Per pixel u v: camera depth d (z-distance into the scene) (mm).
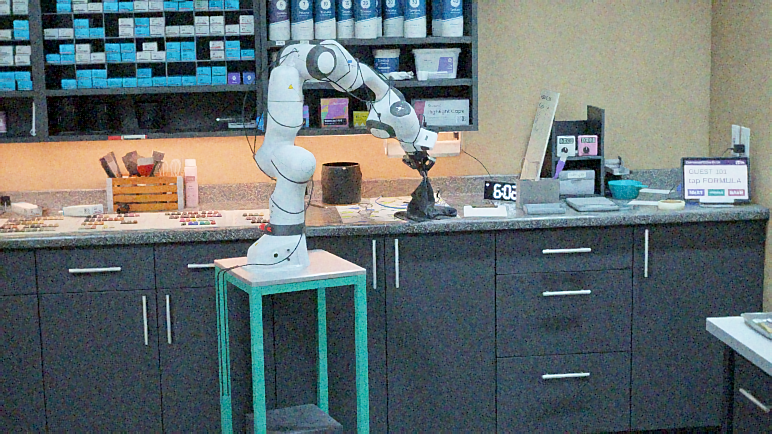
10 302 4388
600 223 4545
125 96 4891
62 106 4704
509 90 5064
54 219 4631
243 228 4413
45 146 4899
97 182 4944
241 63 4919
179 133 4700
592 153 4899
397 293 4536
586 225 4541
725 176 4709
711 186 4706
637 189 4870
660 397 4715
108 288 4418
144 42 4865
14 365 4426
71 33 4630
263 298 4485
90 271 4368
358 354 4100
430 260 4529
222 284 4237
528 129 5099
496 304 4584
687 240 4624
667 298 4653
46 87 4644
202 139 4961
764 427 3304
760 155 4675
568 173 4909
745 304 4691
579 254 4587
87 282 4406
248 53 4713
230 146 4978
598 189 4949
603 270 4609
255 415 3988
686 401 4729
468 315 4579
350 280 4045
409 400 4608
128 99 4894
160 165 4787
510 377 4636
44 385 4451
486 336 4600
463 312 4575
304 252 4113
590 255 4593
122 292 4426
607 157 5155
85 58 4649
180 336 4475
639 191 5068
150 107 4747
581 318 4629
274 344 4539
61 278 4394
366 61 4972
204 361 4499
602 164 4899
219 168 4988
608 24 5064
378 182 5042
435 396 4617
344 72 4156
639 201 4821
